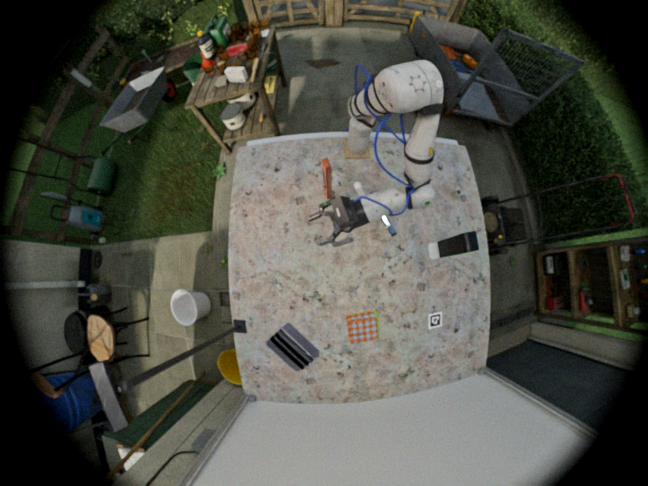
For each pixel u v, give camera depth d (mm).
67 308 1191
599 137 785
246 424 564
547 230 1439
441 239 881
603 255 939
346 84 1869
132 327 1458
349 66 1930
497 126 1831
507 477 238
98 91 1244
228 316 1510
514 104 1255
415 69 245
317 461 406
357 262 867
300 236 884
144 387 1345
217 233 1617
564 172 1110
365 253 873
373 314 829
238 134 1516
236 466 354
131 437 555
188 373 1406
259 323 826
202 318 1501
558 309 1348
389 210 526
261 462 385
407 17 2244
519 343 1425
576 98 857
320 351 809
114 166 1631
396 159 941
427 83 251
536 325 1376
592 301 991
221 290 1545
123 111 1338
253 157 944
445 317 826
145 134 1780
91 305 1453
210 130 1333
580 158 949
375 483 314
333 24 2063
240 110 1390
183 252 1589
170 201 1653
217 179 1691
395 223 892
